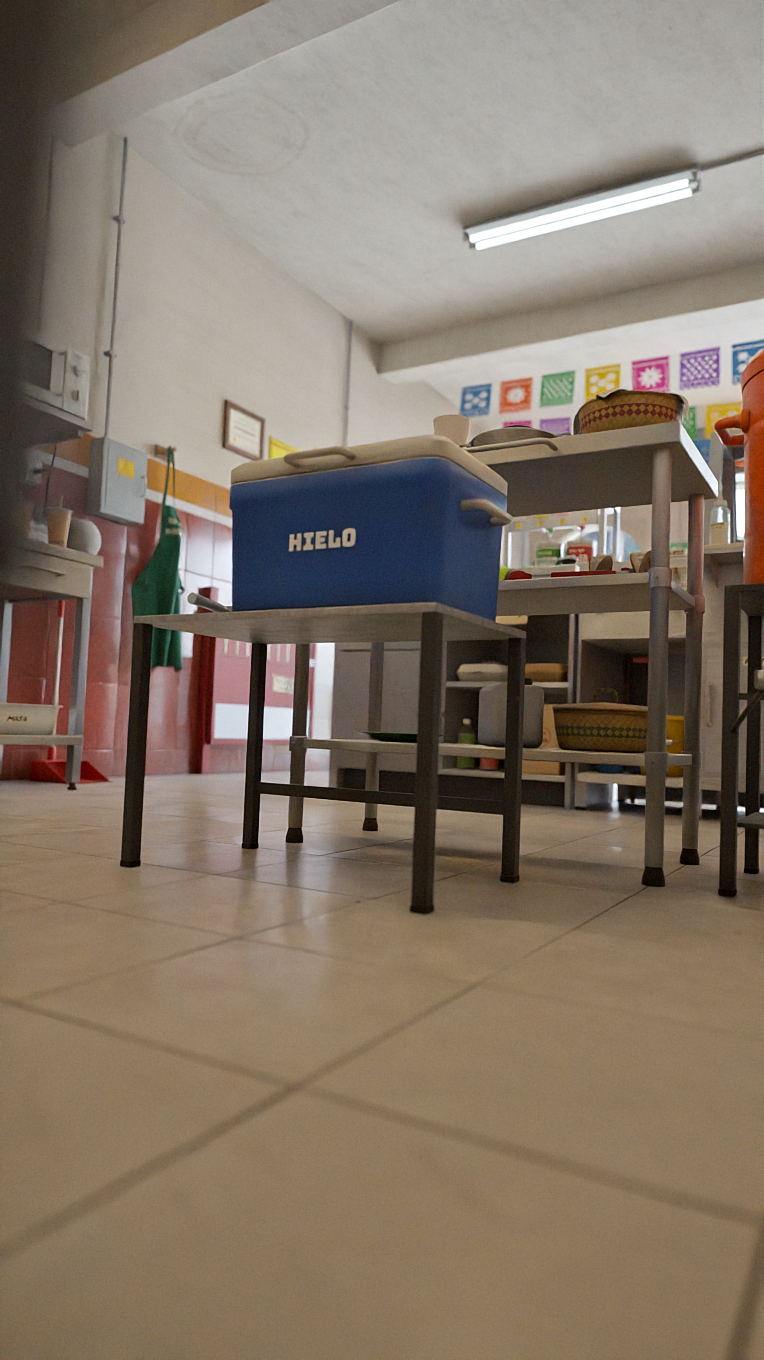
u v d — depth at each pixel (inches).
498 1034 30.26
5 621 2.57
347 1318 15.26
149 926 44.21
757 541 62.44
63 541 2.68
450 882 60.85
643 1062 28.09
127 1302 15.42
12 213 2.51
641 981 37.57
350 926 46.03
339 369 223.87
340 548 55.83
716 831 102.84
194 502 176.94
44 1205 18.44
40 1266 16.33
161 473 168.84
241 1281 16.17
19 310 2.53
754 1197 19.86
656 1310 15.78
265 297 197.11
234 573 60.28
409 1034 29.93
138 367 163.83
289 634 66.37
